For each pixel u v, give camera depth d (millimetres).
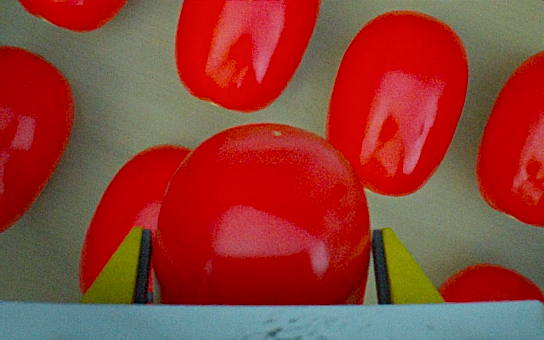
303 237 205
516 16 419
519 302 178
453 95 366
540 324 174
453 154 408
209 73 354
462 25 414
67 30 386
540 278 409
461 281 372
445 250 403
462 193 407
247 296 203
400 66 359
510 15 418
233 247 203
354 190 219
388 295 215
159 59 391
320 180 212
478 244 406
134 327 169
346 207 214
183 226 210
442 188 406
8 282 372
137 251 220
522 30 418
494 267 376
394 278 216
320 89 401
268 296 203
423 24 369
